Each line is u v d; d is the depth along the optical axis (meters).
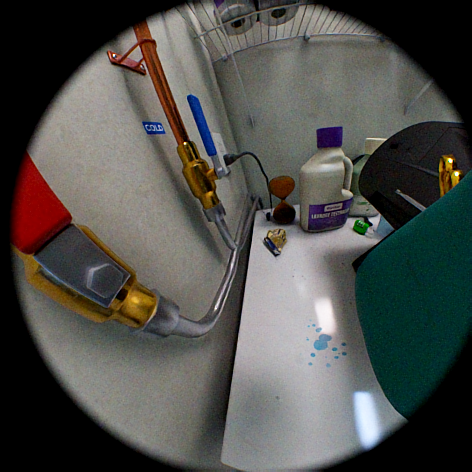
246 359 0.160
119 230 0.076
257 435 0.075
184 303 0.134
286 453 0.051
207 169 0.136
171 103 0.085
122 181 0.077
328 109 0.321
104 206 0.064
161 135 0.115
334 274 0.231
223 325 0.212
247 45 0.199
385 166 0.119
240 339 0.187
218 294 0.157
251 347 0.173
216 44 0.201
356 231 0.296
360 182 0.160
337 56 0.187
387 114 0.266
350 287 0.200
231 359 0.212
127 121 0.072
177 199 0.145
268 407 0.102
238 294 0.311
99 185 0.060
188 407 0.085
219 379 0.157
